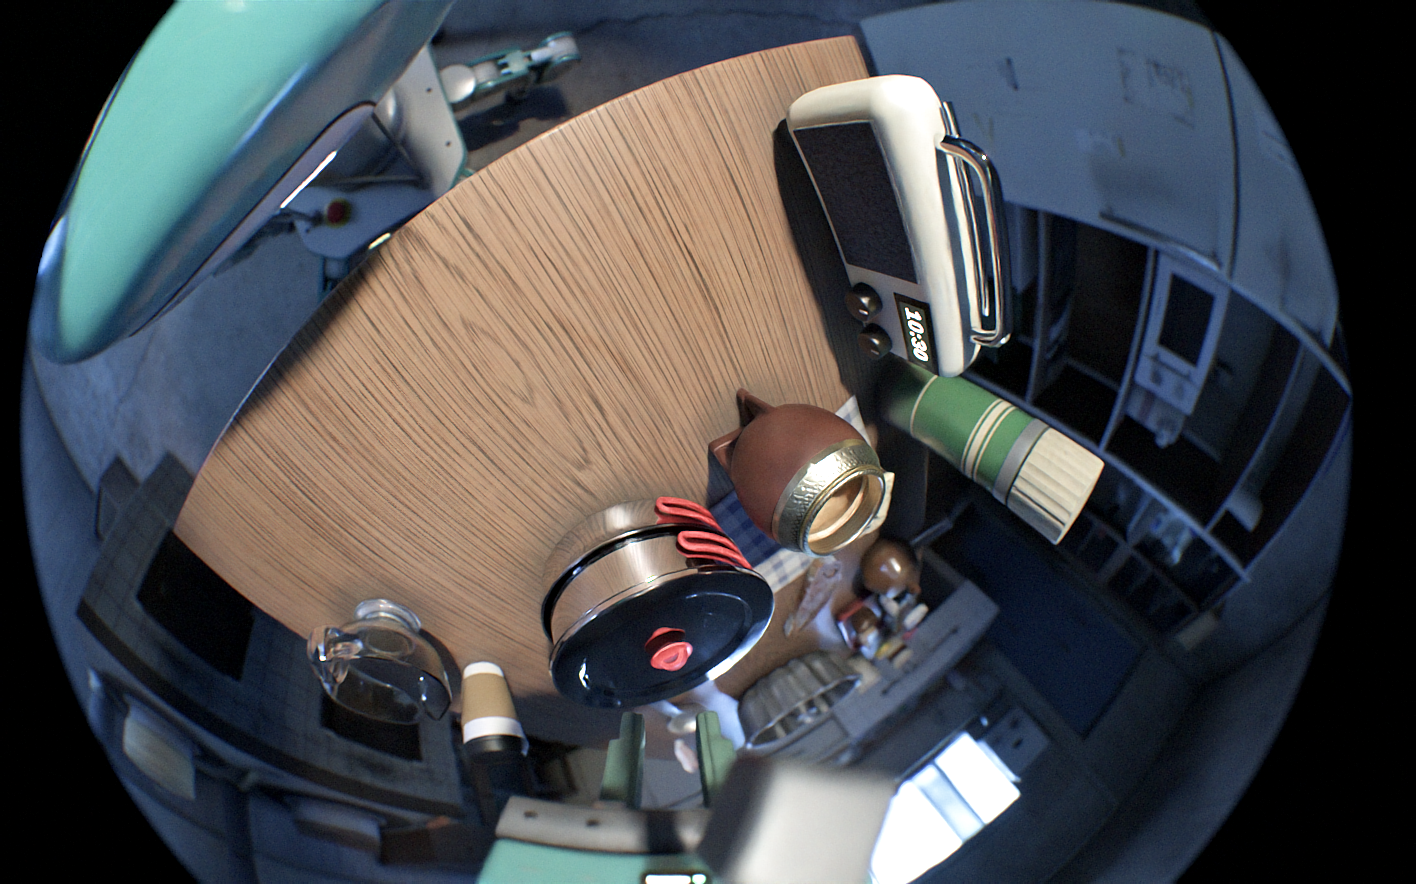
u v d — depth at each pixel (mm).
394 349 206
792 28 721
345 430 211
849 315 340
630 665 293
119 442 337
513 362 245
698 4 624
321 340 180
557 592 287
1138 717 900
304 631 252
